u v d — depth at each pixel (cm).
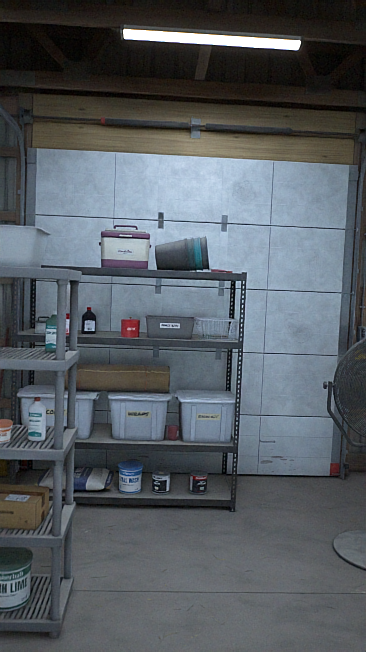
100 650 264.3
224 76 516.1
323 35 363.7
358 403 359.3
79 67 474.4
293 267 508.6
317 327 514.1
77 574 332.9
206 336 446.3
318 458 524.0
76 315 300.4
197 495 442.6
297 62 505.3
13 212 511.4
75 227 495.9
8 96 499.5
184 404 433.5
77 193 493.7
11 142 510.1
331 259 509.8
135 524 406.3
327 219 506.8
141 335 452.7
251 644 273.4
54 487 266.9
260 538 391.6
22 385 506.5
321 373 517.7
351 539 387.3
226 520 419.9
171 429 440.5
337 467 525.1
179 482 470.4
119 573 336.2
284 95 485.2
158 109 497.1
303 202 504.5
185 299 505.9
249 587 326.2
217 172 498.5
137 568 343.0
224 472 496.3
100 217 496.7
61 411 264.4
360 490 495.3
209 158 497.2
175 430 440.9
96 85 476.5
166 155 495.1
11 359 259.8
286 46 363.4
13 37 502.9
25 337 418.0
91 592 314.1
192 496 440.0
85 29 501.9
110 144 497.4
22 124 486.6
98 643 269.4
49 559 349.6
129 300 503.4
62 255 497.3
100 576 331.8
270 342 513.0
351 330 517.0
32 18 353.7
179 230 500.8
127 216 497.5
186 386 512.2
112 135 496.9
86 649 264.6
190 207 499.7
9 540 266.3
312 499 469.4
